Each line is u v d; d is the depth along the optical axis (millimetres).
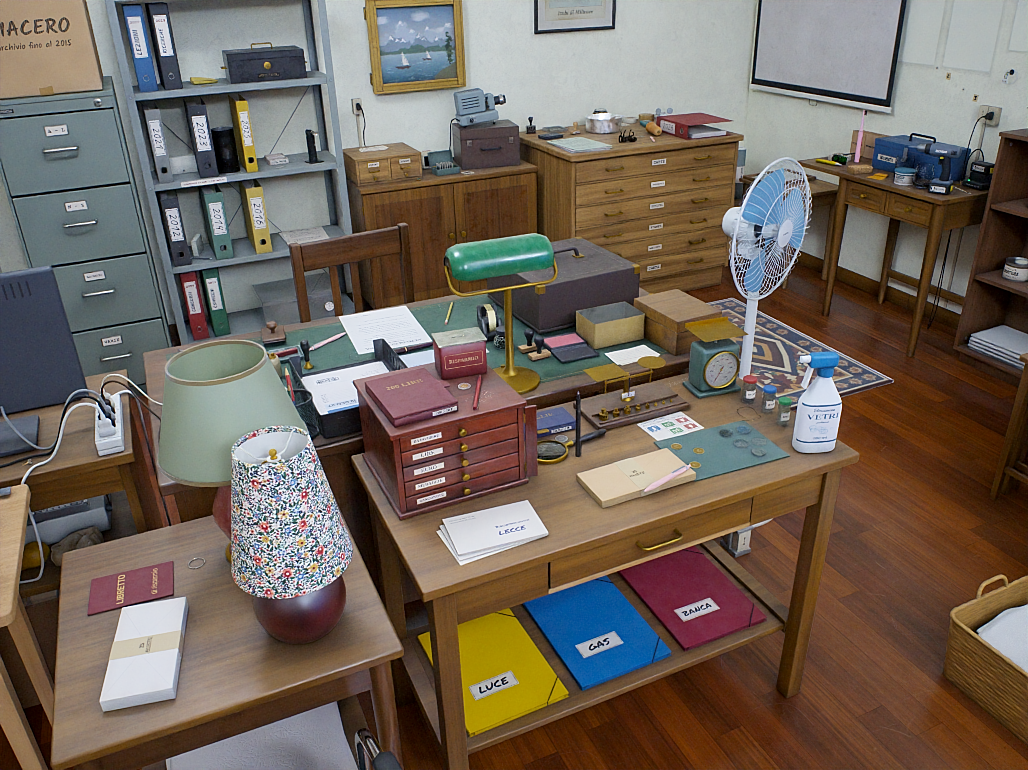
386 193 4001
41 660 1873
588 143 4219
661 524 1604
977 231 3923
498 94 4510
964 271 4036
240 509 1260
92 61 3136
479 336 1715
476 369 1726
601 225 4269
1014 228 3618
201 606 1491
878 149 4016
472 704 1839
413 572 1470
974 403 3463
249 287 4373
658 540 1664
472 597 1518
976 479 2962
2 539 1618
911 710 2062
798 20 4610
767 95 5032
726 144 4385
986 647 1983
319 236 4181
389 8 4048
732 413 1950
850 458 1770
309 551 1284
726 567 2237
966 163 3771
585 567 1608
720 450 1799
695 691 2142
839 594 2451
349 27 4052
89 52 3120
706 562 2250
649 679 1909
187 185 3698
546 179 4345
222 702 1292
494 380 1708
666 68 4870
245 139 3739
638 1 4625
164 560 1611
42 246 3317
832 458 1763
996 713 2012
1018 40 3534
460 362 1708
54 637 2021
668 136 4397
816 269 4959
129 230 3431
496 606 1553
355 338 2355
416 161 4065
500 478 1681
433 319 2465
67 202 3289
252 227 3911
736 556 2615
